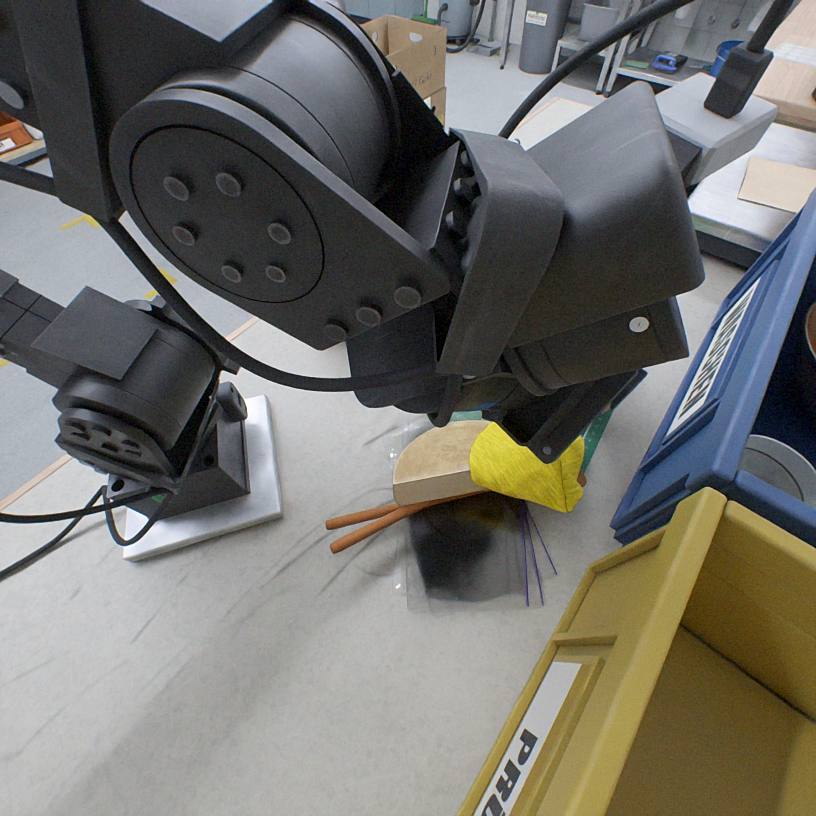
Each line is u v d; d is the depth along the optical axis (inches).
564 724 7.78
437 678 12.07
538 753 8.00
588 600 12.13
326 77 3.88
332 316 4.73
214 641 12.70
